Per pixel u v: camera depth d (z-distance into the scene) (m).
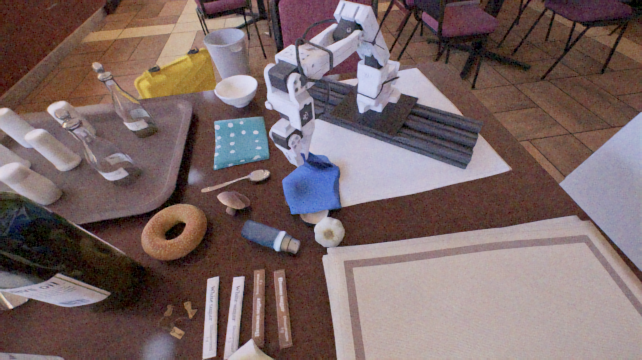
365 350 0.303
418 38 2.586
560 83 1.993
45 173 0.542
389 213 0.450
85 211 0.477
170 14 3.295
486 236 0.385
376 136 0.558
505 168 0.501
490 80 2.056
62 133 0.624
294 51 0.319
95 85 2.238
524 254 0.367
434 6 1.558
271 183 0.503
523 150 0.530
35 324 0.362
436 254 0.373
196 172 0.530
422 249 0.378
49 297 0.293
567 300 0.328
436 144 0.513
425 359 0.296
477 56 2.310
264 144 0.566
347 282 0.353
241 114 0.647
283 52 0.320
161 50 2.632
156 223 0.420
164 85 1.449
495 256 0.367
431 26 1.751
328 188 0.480
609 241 0.402
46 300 0.299
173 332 0.346
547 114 1.764
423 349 0.302
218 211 0.468
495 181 0.484
